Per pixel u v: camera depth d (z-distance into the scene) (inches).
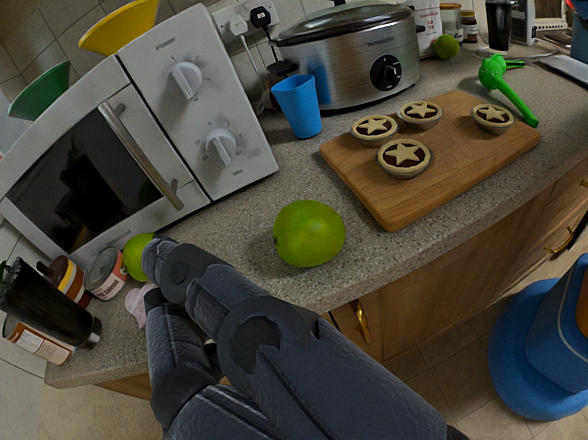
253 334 2.03
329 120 18.31
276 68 16.79
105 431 13.01
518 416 22.47
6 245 11.96
